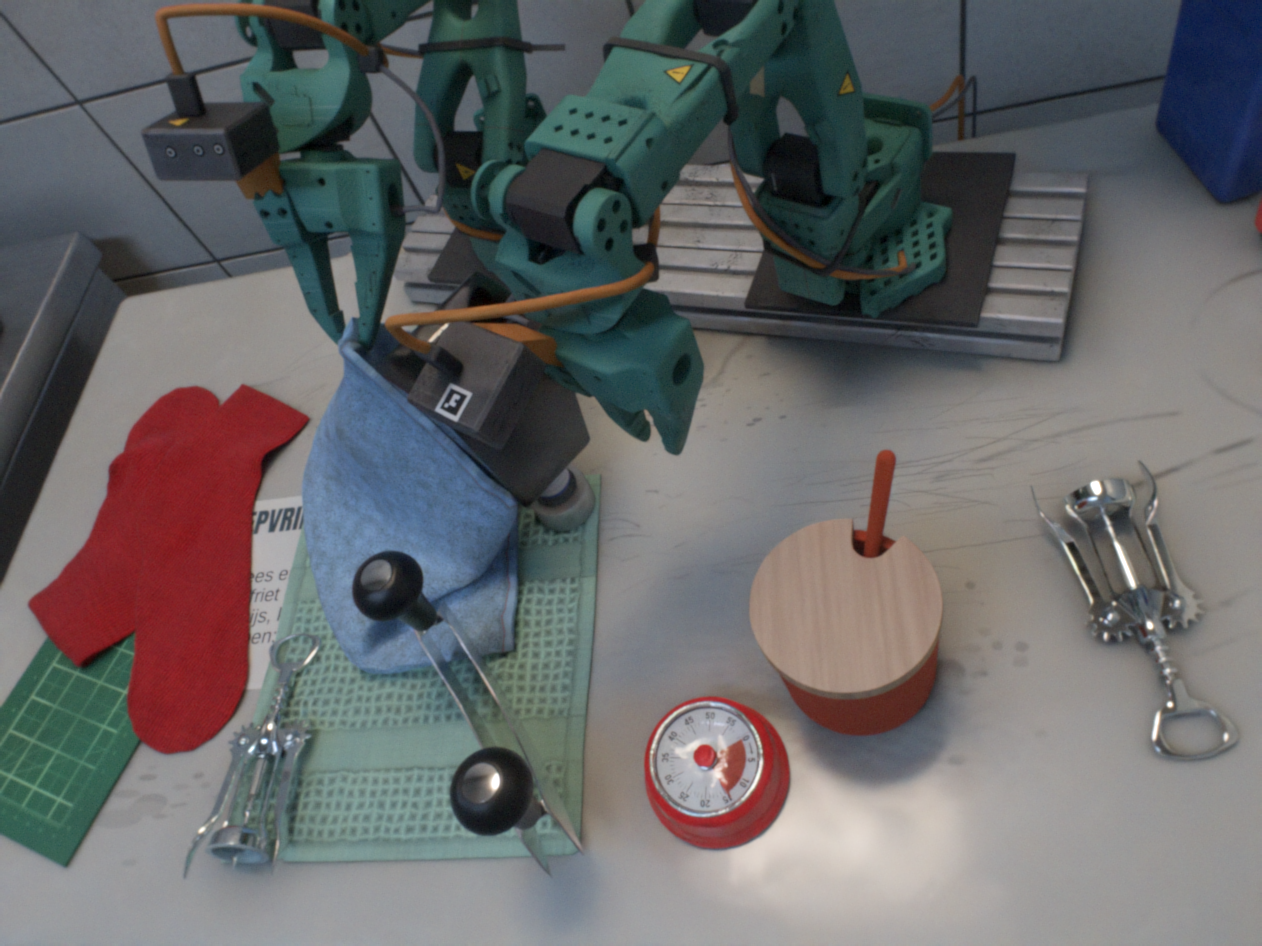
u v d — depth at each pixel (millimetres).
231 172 430
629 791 538
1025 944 449
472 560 602
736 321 676
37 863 619
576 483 628
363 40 472
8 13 787
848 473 605
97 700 670
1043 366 606
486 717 582
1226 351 577
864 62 790
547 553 632
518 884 528
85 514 777
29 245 949
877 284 595
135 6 776
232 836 550
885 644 445
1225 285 601
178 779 623
